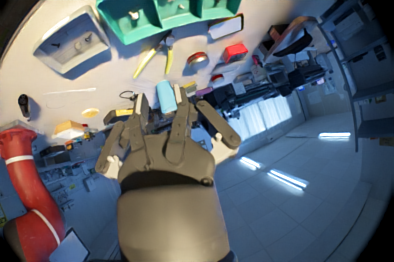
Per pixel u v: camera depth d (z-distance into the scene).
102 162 0.100
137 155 0.092
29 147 0.214
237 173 3.609
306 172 1.896
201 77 0.517
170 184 0.084
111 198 3.193
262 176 2.780
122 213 0.055
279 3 0.155
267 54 0.341
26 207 0.120
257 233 1.249
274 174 2.456
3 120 0.094
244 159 4.296
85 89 0.262
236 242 1.254
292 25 0.178
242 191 2.565
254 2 0.160
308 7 0.144
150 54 0.241
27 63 0.083
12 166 0.119
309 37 0.175
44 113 0.232
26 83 0.109
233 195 2.563
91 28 0.122
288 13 0.186
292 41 0.248
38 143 0.376
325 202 0.930
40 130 0.289
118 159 0.109
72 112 0.334
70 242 0.212
